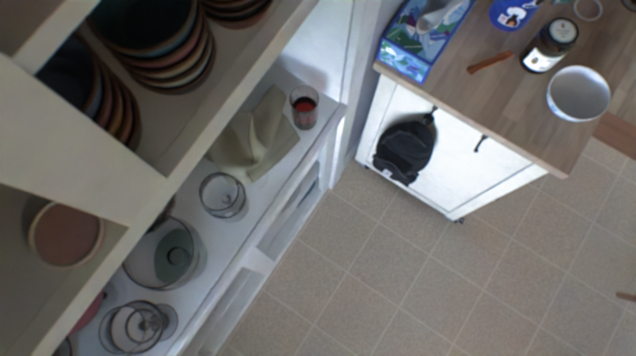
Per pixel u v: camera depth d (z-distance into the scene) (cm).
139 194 40.5
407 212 182.5
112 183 35.4
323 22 75.8
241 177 95.8
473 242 179.4
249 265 117.6
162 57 36.6
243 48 47.1
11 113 23.2
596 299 173.9
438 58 99.2
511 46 105.2
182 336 89.3
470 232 180.4
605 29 106.1
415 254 178.4
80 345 89.0
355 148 179.4
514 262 177.4
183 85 45.3
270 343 170.6
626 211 182.1
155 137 44.8
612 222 181.1
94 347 88.9
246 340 170.9
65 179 30.0
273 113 98.5
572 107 100.2
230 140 98.0
